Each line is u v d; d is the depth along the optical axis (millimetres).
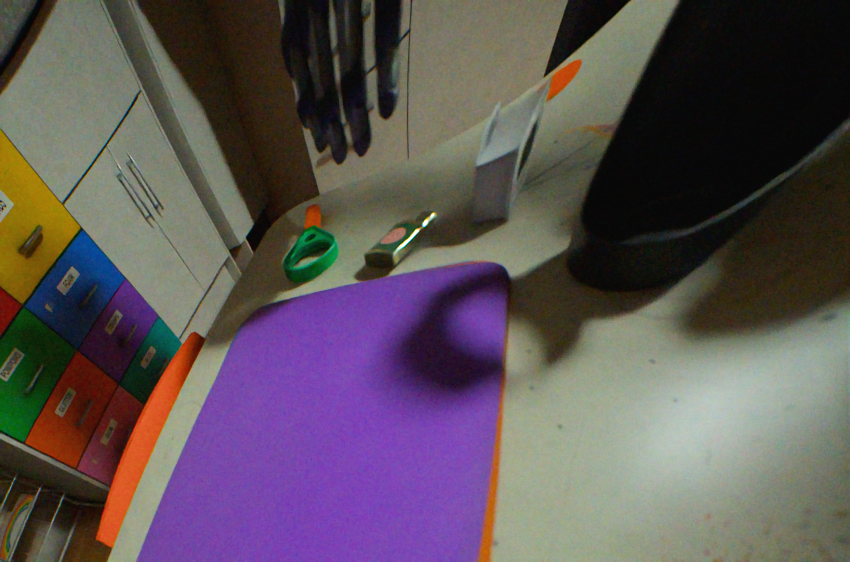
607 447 120
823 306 103
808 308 104
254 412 205
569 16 393
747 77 117
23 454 907
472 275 168
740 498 95
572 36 395
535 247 166
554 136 189
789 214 117
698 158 128
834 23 110
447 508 133
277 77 1128
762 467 95
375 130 919
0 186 686
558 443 129
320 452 171
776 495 91
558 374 138
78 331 920
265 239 322
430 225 204
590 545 113
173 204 1100
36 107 733
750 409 101
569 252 144
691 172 130
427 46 779
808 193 117
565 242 158
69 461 995
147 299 1119
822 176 118
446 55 783
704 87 118
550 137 191
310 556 154
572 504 120
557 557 118
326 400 182
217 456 207
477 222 192
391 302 187
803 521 87
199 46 1045
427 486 140
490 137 164
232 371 233
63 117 775
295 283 258
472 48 770
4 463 1096
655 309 126
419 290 181
